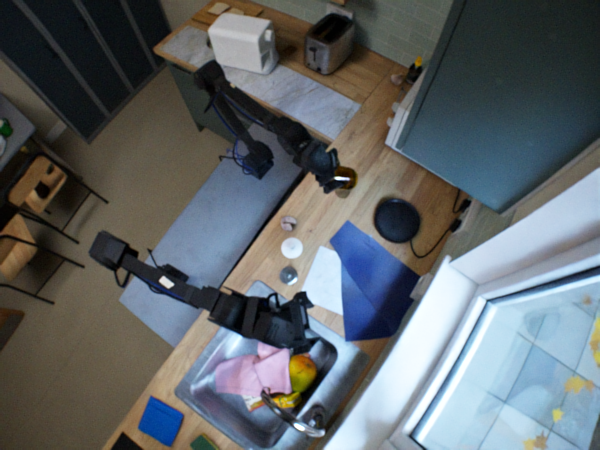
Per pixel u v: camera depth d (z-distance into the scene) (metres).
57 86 1.927
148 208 2.312
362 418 0.882
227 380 1.248
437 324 0.970
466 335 0.909
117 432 1.021
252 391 1.190
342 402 1.075
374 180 1.357
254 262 1.248
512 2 0.357
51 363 1.917
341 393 1.084
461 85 0.539
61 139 2.556
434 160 0.761
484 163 0.659
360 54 1.603
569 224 0.543
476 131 0.604
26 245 1.747
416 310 0.989
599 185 0.429
